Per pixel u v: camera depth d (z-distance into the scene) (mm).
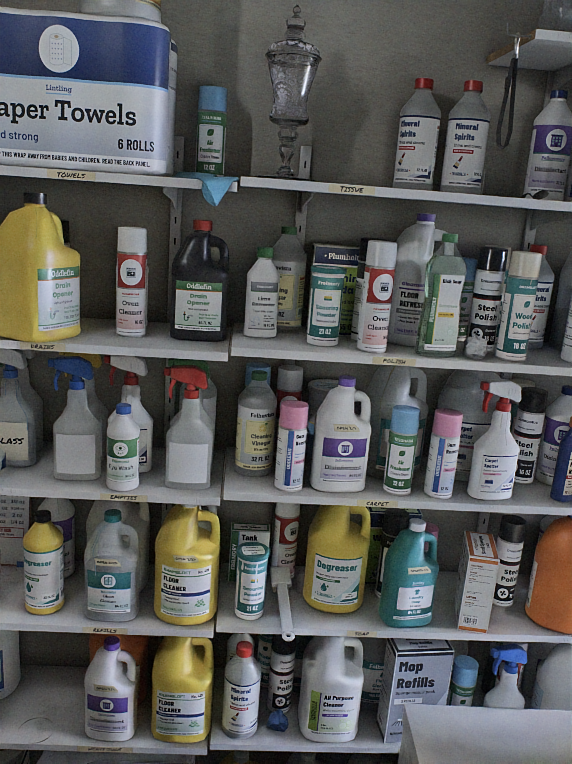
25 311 1407
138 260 1506
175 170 1645
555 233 1740
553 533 1697
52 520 1751
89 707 1710
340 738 1758
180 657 1696
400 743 1778
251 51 1596
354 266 1636
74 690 1894
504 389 1564
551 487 1658
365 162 1674
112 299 1732
